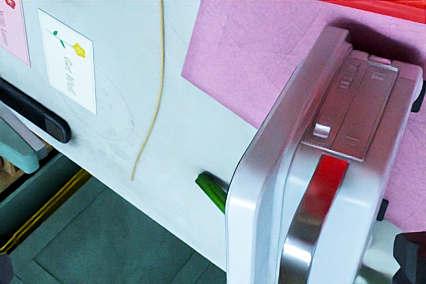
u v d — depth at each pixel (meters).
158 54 0.382
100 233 1.944
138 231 1.975
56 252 1.873
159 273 1.896
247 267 0.229
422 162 0.305
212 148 0.417
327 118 0.227
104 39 0.408
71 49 0.442
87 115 0.500
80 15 0.406
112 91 0.448
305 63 0.247
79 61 0.447
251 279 0.235
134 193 0.548
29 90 0.537
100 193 2.037
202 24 0.337
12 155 0.511
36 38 0.465
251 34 0.318
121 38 0.395
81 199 2.000
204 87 0.375
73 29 0.423
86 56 0.436
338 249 0.230
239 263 0.229
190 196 0.485
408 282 0.097
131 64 0.408
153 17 0.360
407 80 0.244
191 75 0.375
